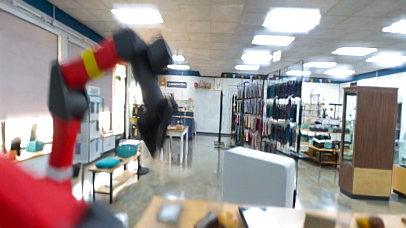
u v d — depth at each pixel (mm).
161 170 4341
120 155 3501
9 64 3124
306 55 6407
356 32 4386
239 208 861
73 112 502
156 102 444
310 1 3289
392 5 3192
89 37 5130
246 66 8666
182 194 3220
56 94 472
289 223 805
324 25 4141
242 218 796
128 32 455
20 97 3335
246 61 7760
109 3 3762
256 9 3683
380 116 3279
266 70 9243
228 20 3715
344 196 3447
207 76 10580
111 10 4049
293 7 3512
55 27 3994
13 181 147
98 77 506
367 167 3320
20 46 3304
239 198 2140
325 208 2974
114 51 459
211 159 5522
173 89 10732
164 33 5232
